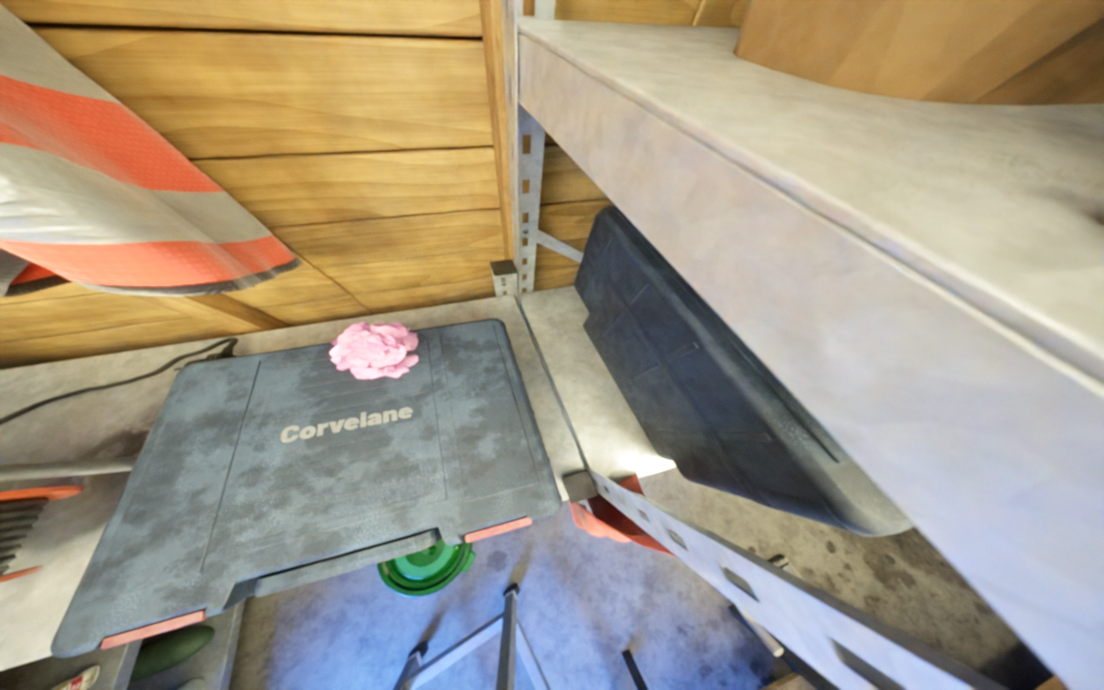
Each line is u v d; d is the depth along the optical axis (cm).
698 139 7.5
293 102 23.1
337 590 107.5
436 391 31.2
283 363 32.1
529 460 27.3
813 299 6.0
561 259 54.9
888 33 9.0
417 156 29.6
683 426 21.8
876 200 5.2
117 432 35.0
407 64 22.5
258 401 29.5
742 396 15.5
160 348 42.2
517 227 32.5
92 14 17.0
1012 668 104.8
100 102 17.2
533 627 104.4
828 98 9.7
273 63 20.7
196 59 19.7
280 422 28.2
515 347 45.8
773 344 7.2
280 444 27.0
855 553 123.4
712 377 17.2
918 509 5.4
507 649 77.2
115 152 17.1
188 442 26.6
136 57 19.0
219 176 27.0
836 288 5.6
